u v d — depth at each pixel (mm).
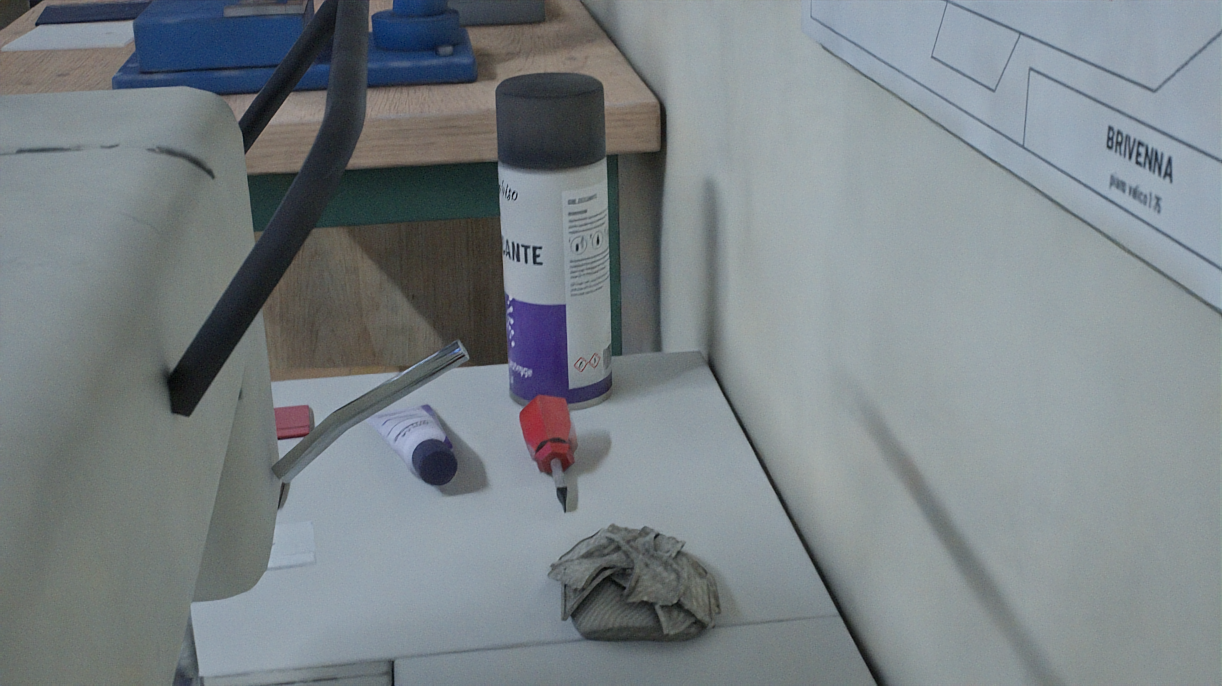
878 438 648
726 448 882
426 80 1182
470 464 870
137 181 440
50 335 323
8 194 424
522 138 877
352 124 357
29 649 232
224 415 443
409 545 783
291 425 918
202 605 732
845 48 625
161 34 1144
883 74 578
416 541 787
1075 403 447
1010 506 504
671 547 737
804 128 733
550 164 879
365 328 2382
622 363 1008
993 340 508
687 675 667
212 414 419
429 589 741
